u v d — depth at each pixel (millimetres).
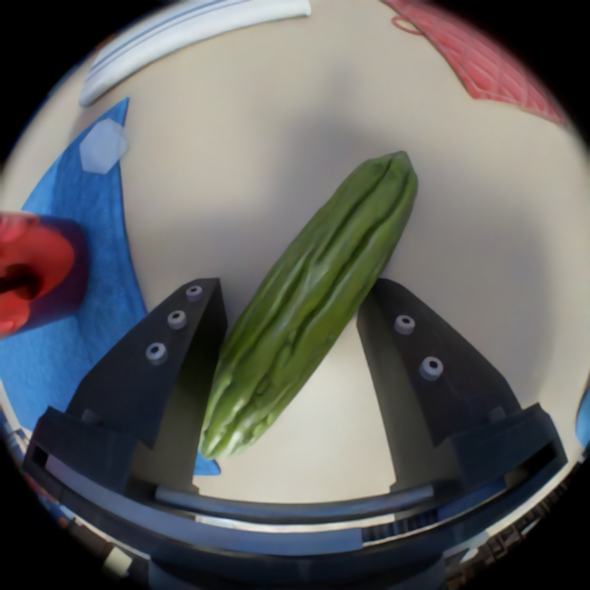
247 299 118
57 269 81
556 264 103
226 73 98
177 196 112
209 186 110
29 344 134
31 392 147
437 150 101
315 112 102
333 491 134
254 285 116
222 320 100
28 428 170
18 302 54
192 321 72
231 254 115
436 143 100
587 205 88
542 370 115
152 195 112
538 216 100
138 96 101
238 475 136
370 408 123
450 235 108
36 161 108
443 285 112
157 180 111
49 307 80
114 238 113
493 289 110
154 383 52
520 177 97
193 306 79
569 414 120
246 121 104
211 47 93
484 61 70
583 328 107
